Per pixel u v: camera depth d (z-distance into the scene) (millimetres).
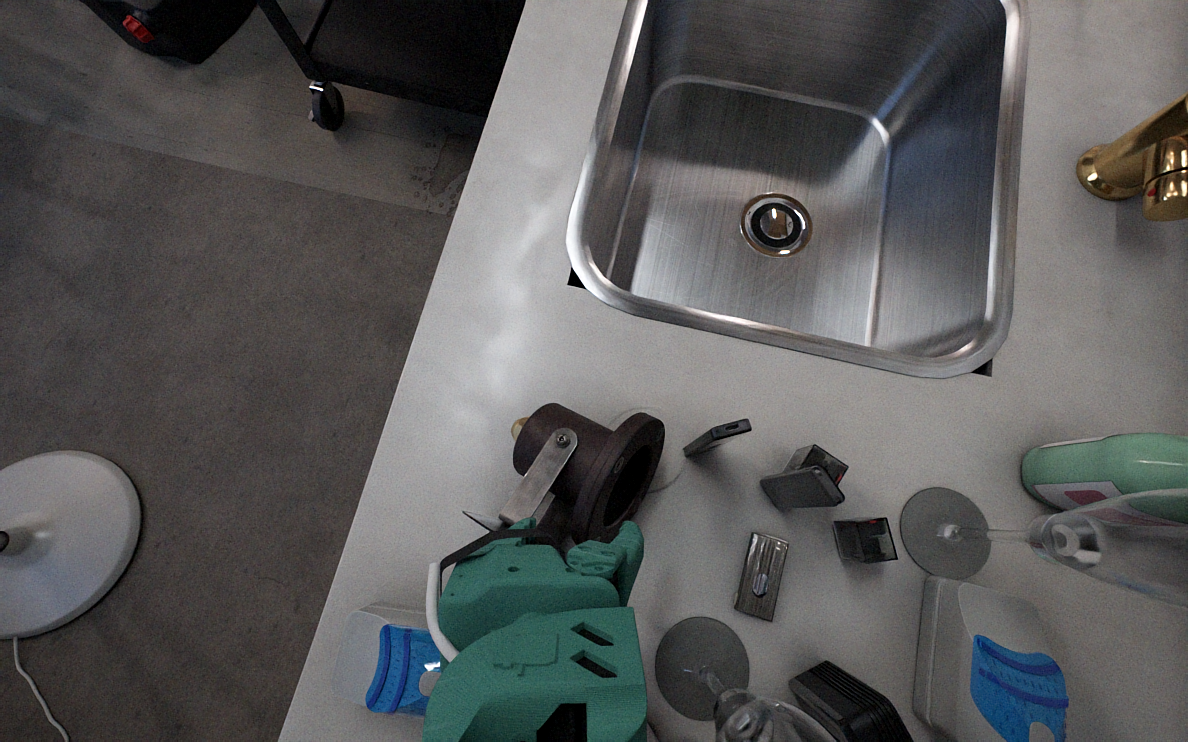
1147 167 424
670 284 631
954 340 466
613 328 434
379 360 1367
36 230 1444
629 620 179
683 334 434
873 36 607
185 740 1154
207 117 1541
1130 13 518
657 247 643
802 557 392
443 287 441
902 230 606
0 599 1186
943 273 514
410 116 1552
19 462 1271
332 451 1308
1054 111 492
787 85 686
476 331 432
